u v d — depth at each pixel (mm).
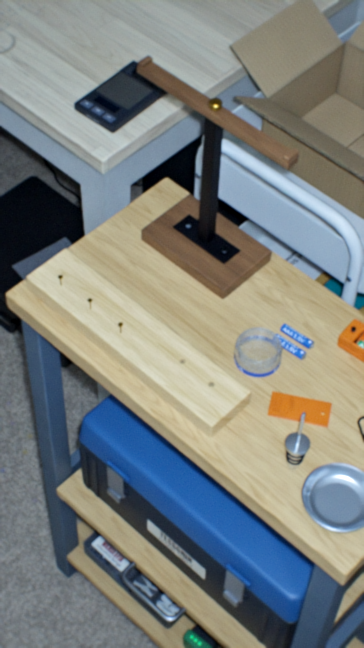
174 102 1514
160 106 1508
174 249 1318
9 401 2105
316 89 1631
